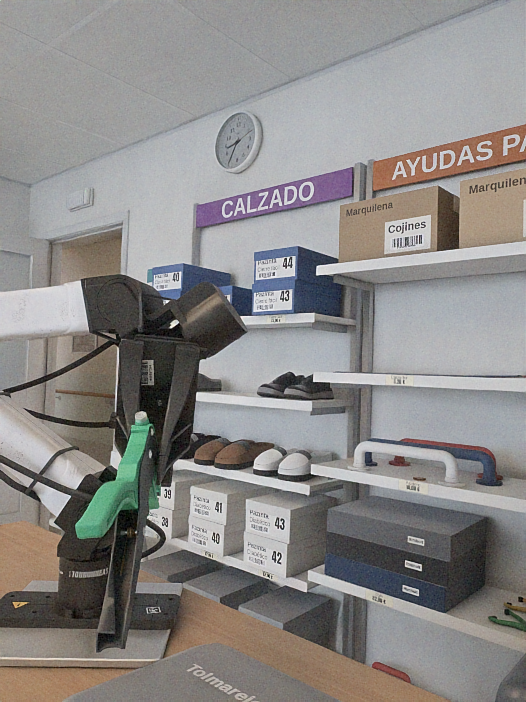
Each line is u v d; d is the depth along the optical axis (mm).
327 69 2307
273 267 2004
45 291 623
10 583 725
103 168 3370
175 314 599
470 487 1540
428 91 2010
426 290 1954
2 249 3514
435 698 498
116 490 352
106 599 358
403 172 1996
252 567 2024
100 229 3408
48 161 3486
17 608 610
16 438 621
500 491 1500
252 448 2217
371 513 1740
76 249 6038
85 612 591
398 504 1870
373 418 2065
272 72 2359
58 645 553
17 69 2398
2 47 2235
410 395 1974
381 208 1735
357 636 2028
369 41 2116
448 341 1893
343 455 2141
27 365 3643
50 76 2450
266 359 2420
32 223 3925
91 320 604
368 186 2095
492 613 1533
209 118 2767
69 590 596
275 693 168
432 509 1816
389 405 2025
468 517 1729
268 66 2310
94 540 584
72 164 3530
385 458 2025
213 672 178
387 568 1640
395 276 1885
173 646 576
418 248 1644
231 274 2586
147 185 3074
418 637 1909
